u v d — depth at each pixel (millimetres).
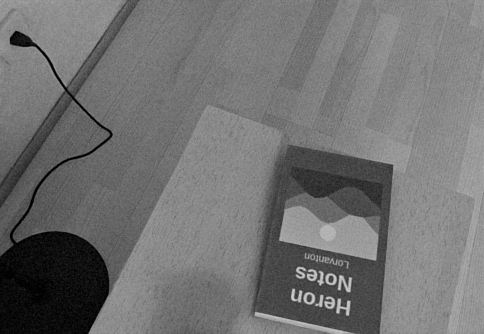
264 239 573
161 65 1302
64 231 1093
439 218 588
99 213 1113
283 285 516
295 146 591
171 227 579
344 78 1291
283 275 521
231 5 1401
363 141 1206
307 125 1224
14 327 980
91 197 1130
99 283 1024
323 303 508
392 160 1183
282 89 1272
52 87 1160
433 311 538
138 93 1261
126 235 1090
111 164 1169
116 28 1333
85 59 1256
